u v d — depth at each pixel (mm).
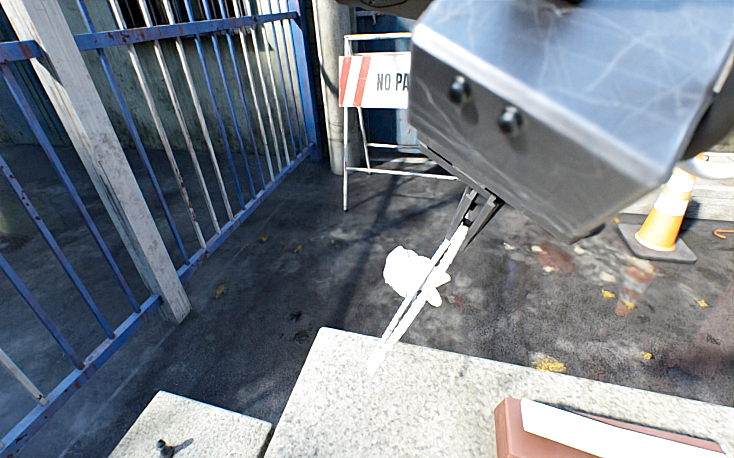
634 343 1232
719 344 1206
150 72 2986
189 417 667
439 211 2075
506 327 1329
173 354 1332
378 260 1725
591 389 357
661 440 254
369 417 349
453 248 208
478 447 319
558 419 264
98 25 2896
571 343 1250
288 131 2894
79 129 1032
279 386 1188
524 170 56
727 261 1547
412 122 69
